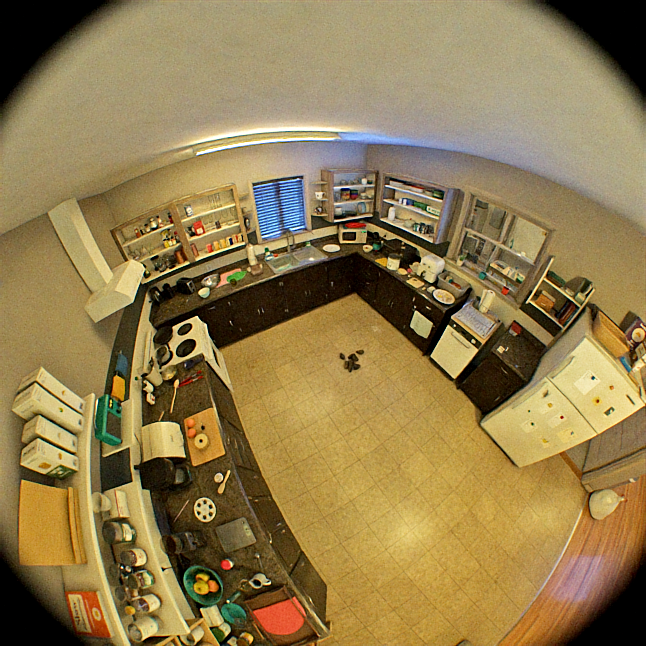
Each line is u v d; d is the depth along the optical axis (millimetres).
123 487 544
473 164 1488
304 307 3294
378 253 2985
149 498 779
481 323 1925
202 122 507
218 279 2607
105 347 1034
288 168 2275
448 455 1815
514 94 155
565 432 959
